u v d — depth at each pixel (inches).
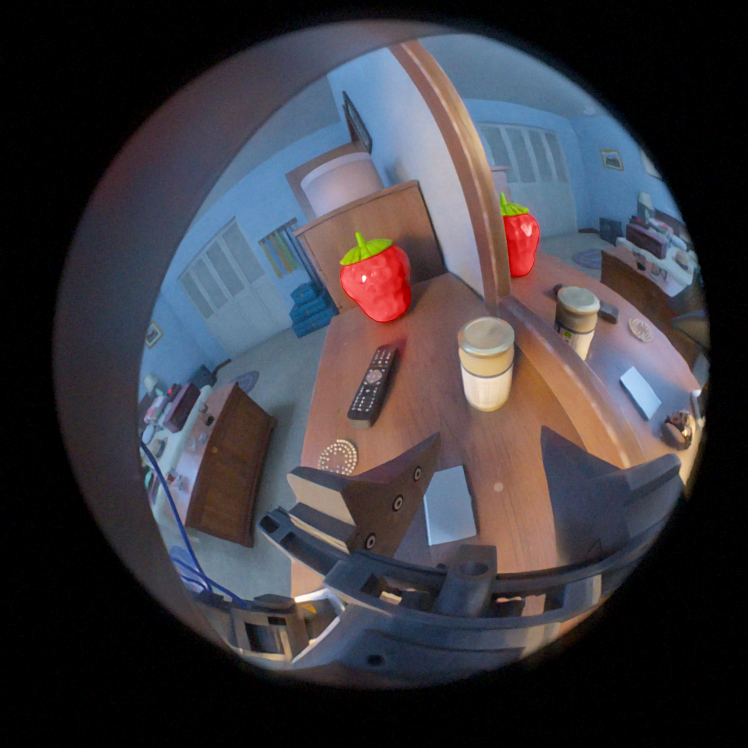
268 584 22.51
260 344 132.89
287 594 20.69
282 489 44.26
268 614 2.01
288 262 97.60
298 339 108.69
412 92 7.47
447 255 26.27
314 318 102.63
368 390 14.65
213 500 29.56
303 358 90.57
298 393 72.74
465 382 10.36
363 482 2.31
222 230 82.04
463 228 16.98
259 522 2.36
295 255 98.61
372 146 34.06
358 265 17.38
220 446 39.46
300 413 64.23
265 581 23.17
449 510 7.59
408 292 20.45
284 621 2.17
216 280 99.98
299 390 73.78
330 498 2.09
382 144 25.98
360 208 23.10
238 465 42.34
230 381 109.68
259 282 106.29
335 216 23.50
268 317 121.35
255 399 82.12
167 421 39.60
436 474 9.23
